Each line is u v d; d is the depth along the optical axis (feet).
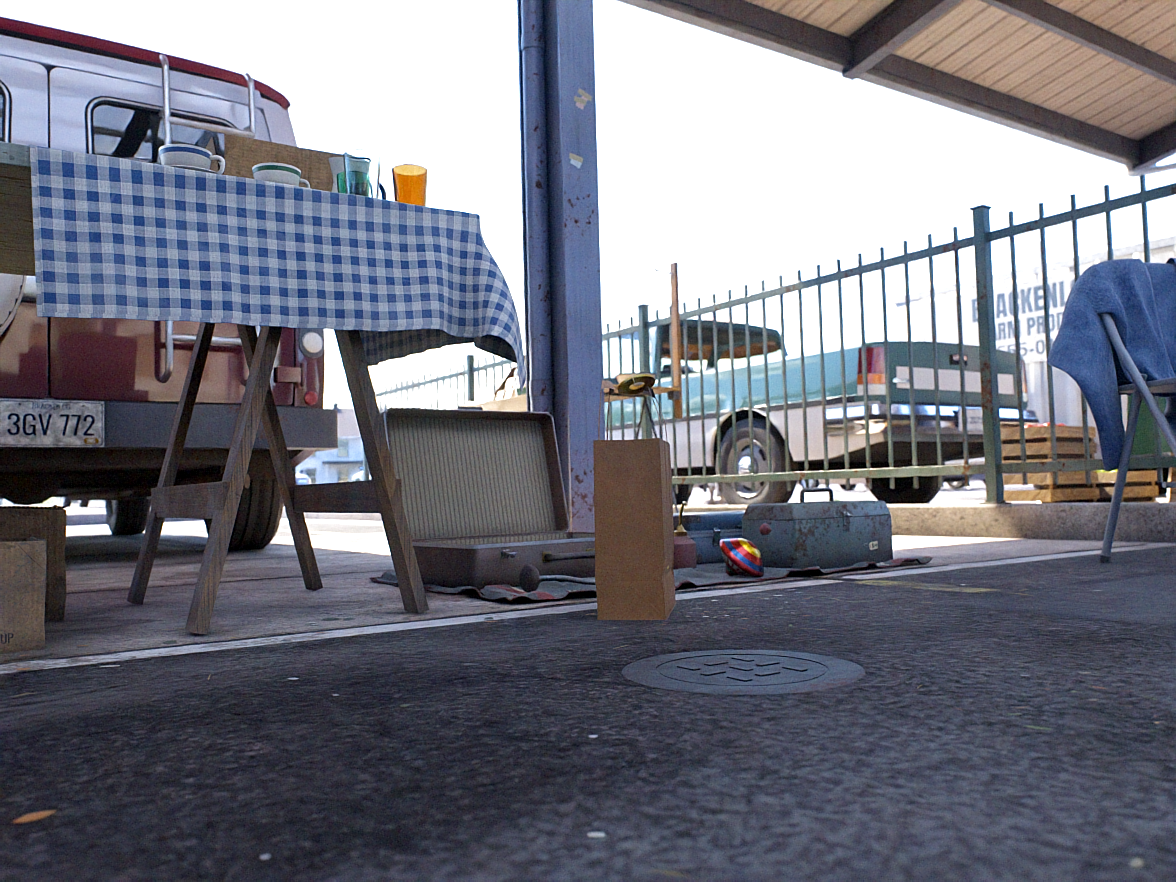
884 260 14.068
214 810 2.259
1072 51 31.358
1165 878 1.734
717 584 7.291
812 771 2.441
